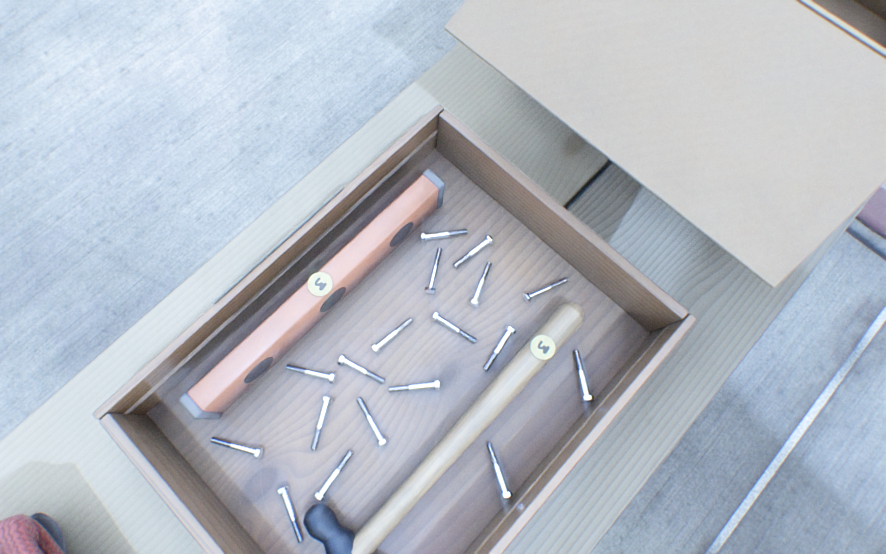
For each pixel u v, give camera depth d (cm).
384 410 47.9
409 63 111.3
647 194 55.6
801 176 33.2
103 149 105.2
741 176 34.1
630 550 84.3
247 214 101.1
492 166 49.0
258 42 112.8
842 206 32.6
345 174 56.2
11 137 105.9
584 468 47.6
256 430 47.4
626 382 43.6
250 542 43.7
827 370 92.7
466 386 48.6
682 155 35.0
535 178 56.1
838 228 54.5
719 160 34.5
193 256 98.6
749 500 86.7
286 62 111.3
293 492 45.9
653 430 48.6
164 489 39.9
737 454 88.6
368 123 58.0
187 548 45.6
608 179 56.1
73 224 100.5
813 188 33.1
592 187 55.8
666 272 53.1
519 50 37.9
